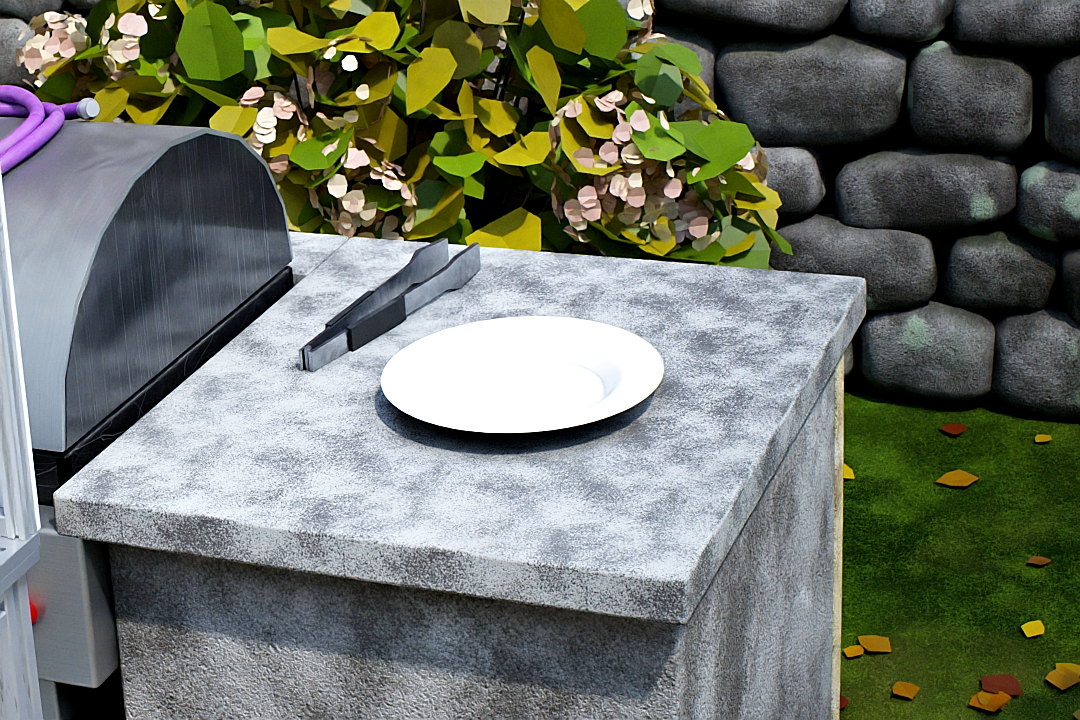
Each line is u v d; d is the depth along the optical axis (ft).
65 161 7.735
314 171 13.247
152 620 7.276
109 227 7.421
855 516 13.275
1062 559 12.507
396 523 6.710
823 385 7.526
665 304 7.992
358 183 13.573
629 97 13.773
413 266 8.362
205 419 7.525
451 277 8.287
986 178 13.905
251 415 7.515
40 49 15.467
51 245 7.426
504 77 13.863
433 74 12.972
